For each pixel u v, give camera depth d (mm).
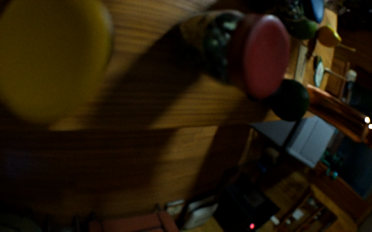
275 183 2332
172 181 1438
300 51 244
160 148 1180
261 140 1924
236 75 84
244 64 75
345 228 722
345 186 1089
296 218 1632
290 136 797
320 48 304
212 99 191
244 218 1649
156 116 166
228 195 1961
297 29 161
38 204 836
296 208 1688
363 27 695
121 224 1111
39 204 842
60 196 932
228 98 203
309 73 312
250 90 86
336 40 208
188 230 1780
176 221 1973
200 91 177
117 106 142
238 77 84
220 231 1976
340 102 244
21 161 659
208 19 109
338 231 812
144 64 136
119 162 1066
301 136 752
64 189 929
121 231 1043
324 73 396
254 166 2209
